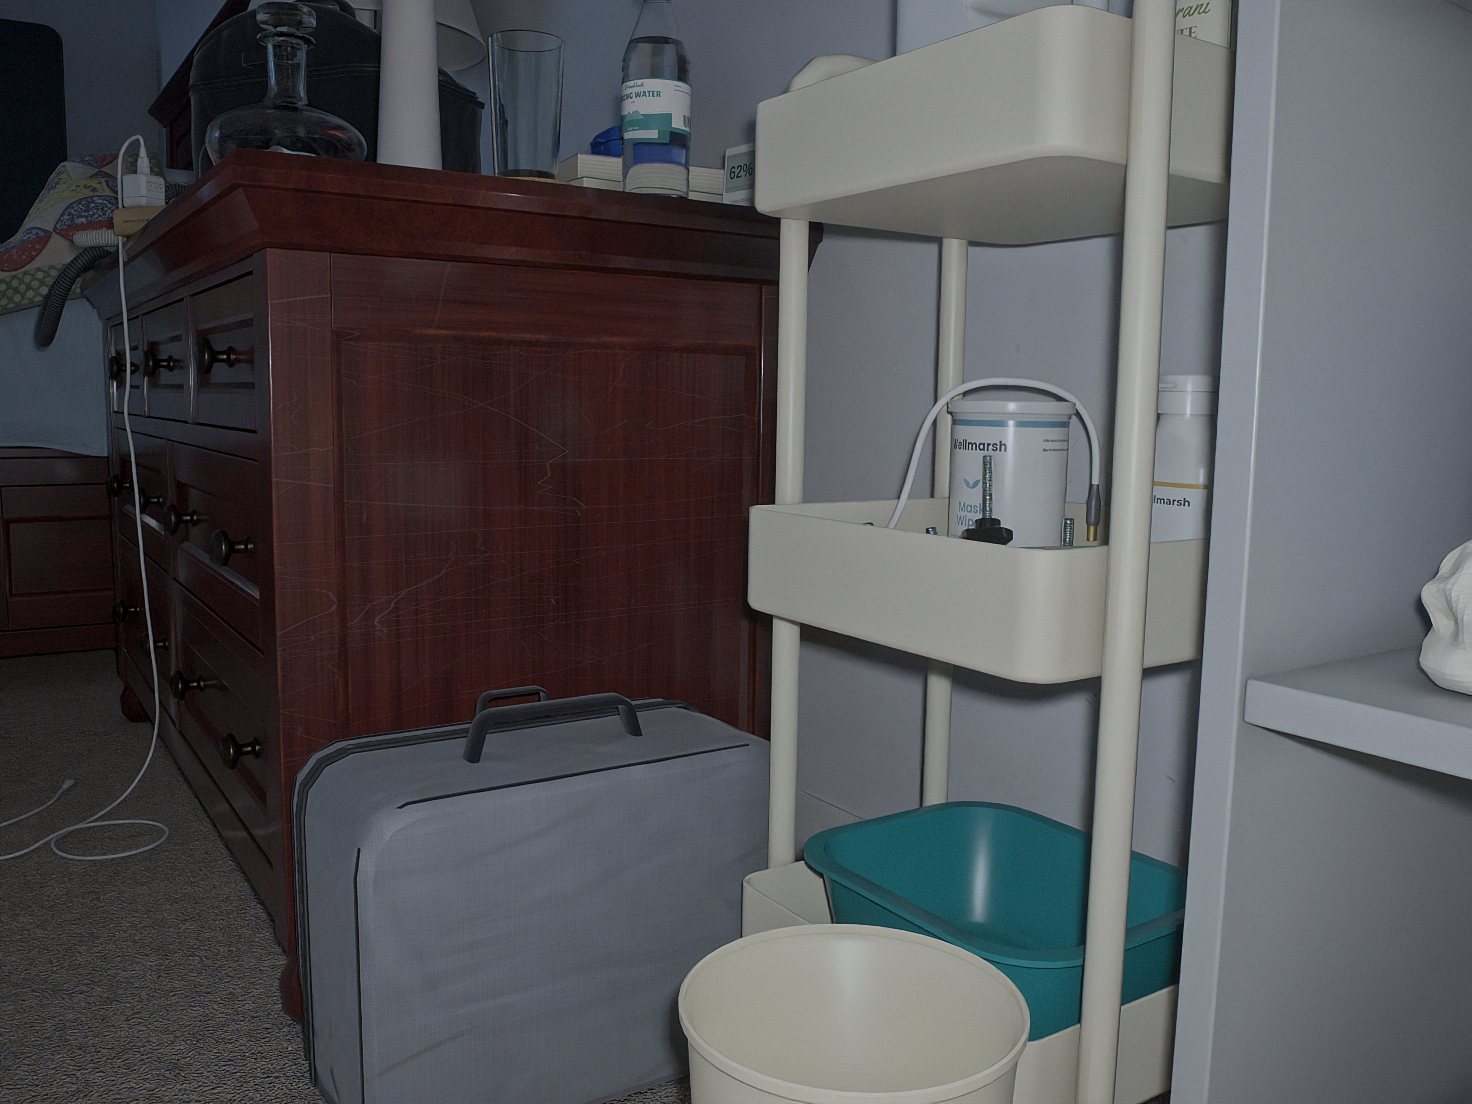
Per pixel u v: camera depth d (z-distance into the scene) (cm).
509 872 84.7
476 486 105.5
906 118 70.8
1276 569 53.0
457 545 105.1
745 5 143.8
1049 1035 68.8
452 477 104.2
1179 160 66.5
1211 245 93.1
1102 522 93.8
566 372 109.0
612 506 113.1
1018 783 113.4
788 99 80.4
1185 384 79.3
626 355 112.2
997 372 112.9
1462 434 61.1
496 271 103.5
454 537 104.9
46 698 209.6
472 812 82.7
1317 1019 59.5
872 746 131.3
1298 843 56.6
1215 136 68.0
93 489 216.1
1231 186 51.3
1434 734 45.7
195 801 158.6
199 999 106.5
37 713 199.7
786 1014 68.6
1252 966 55.6
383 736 95.5
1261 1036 56.7
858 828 94.1
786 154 80.9
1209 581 53.4
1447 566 50.8
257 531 102.7
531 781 85.7
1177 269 95.8
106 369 189.4
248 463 104.5
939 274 118.7
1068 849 93.3
